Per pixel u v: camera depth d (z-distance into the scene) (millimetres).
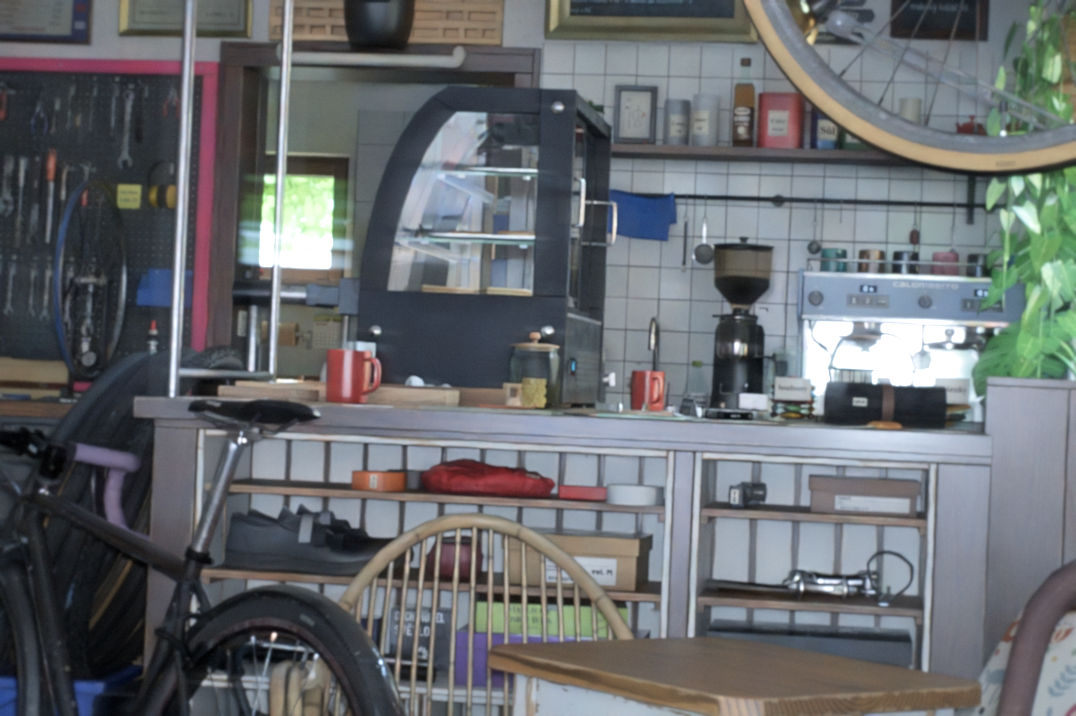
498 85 7874
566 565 3617
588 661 2656
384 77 7744
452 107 4956
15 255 7698
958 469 3679
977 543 3673
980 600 3671
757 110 7376
